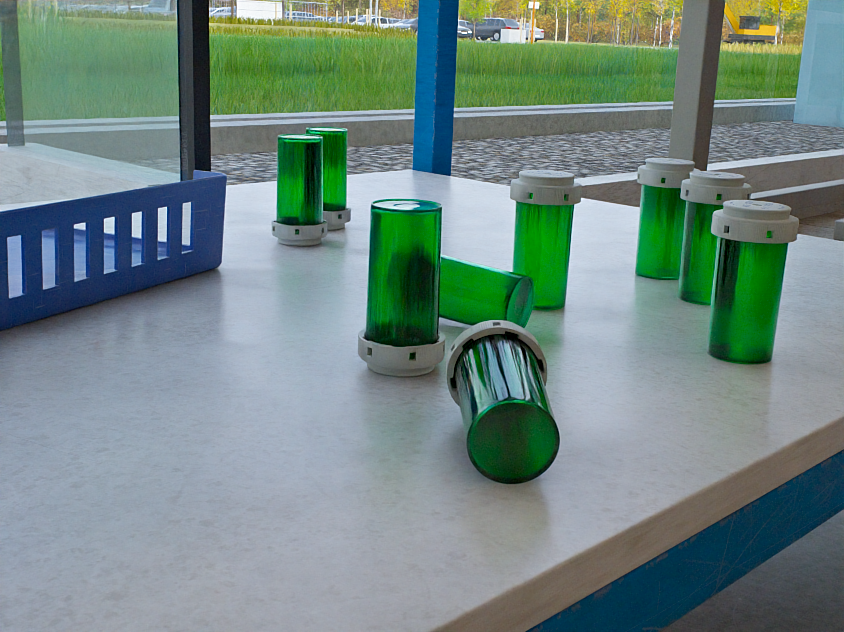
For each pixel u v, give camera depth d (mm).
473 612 310
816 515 488
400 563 336
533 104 6554
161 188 656
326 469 405
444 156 1287
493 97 7011
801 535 480
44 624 294
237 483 389
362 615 305
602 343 588
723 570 428
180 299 645
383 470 406
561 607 345
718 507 413
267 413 461
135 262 720
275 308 633
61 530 348
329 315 623
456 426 455
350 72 9639
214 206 708
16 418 443
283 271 730
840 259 852
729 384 526
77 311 609
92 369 509
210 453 416
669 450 438
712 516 411
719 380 532
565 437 447
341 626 299
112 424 441
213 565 330
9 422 439
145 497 375
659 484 404
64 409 456
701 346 591
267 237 845
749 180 2128
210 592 314
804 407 497
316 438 435
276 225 814
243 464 406
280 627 297
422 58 1259
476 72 10958
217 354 540
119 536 346
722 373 544
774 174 2200
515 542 353
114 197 619
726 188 660
